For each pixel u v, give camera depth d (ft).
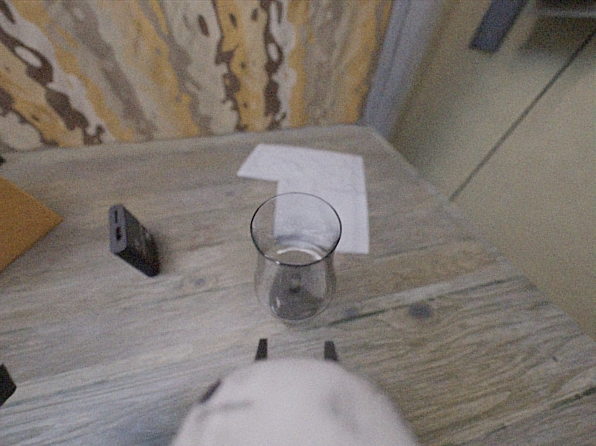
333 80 1.584
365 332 0.720
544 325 0.746
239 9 1.177
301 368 0.197
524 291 0.832
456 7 2.592
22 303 0.765
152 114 1.491
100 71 1.248
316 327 0.728
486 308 0.783
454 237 1.014
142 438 0.539
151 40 1.204
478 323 0.746
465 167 2.812
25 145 1.476
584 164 1.782
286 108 1.690
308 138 1.701
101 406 0.580
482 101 2.477
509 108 2.231
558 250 2.033
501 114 2.311
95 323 0.723
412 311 0.771
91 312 0.747
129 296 0.789
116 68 1.264
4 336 0.691
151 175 1.317
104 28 1.120
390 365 0.656
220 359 0.659
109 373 0.630
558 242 2.024
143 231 0.890
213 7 1.160
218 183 1.273
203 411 0.174
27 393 0.596
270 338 0.702
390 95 3.475
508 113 2.247
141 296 0.790
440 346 0.695
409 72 3.101
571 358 0.677
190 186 1.249
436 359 0.669
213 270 0.870
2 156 1.442
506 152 2.323
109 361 0.649
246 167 1.386
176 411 0.575
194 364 0.649
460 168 2.884
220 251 0.935
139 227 0.867
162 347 0.677
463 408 0.590
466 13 2.492
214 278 0.845
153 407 0.580
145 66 1.279
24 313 0.741
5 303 0.764
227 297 0.793
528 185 2.179
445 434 0.554
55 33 1.098
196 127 1.628
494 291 0.830
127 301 0.776
